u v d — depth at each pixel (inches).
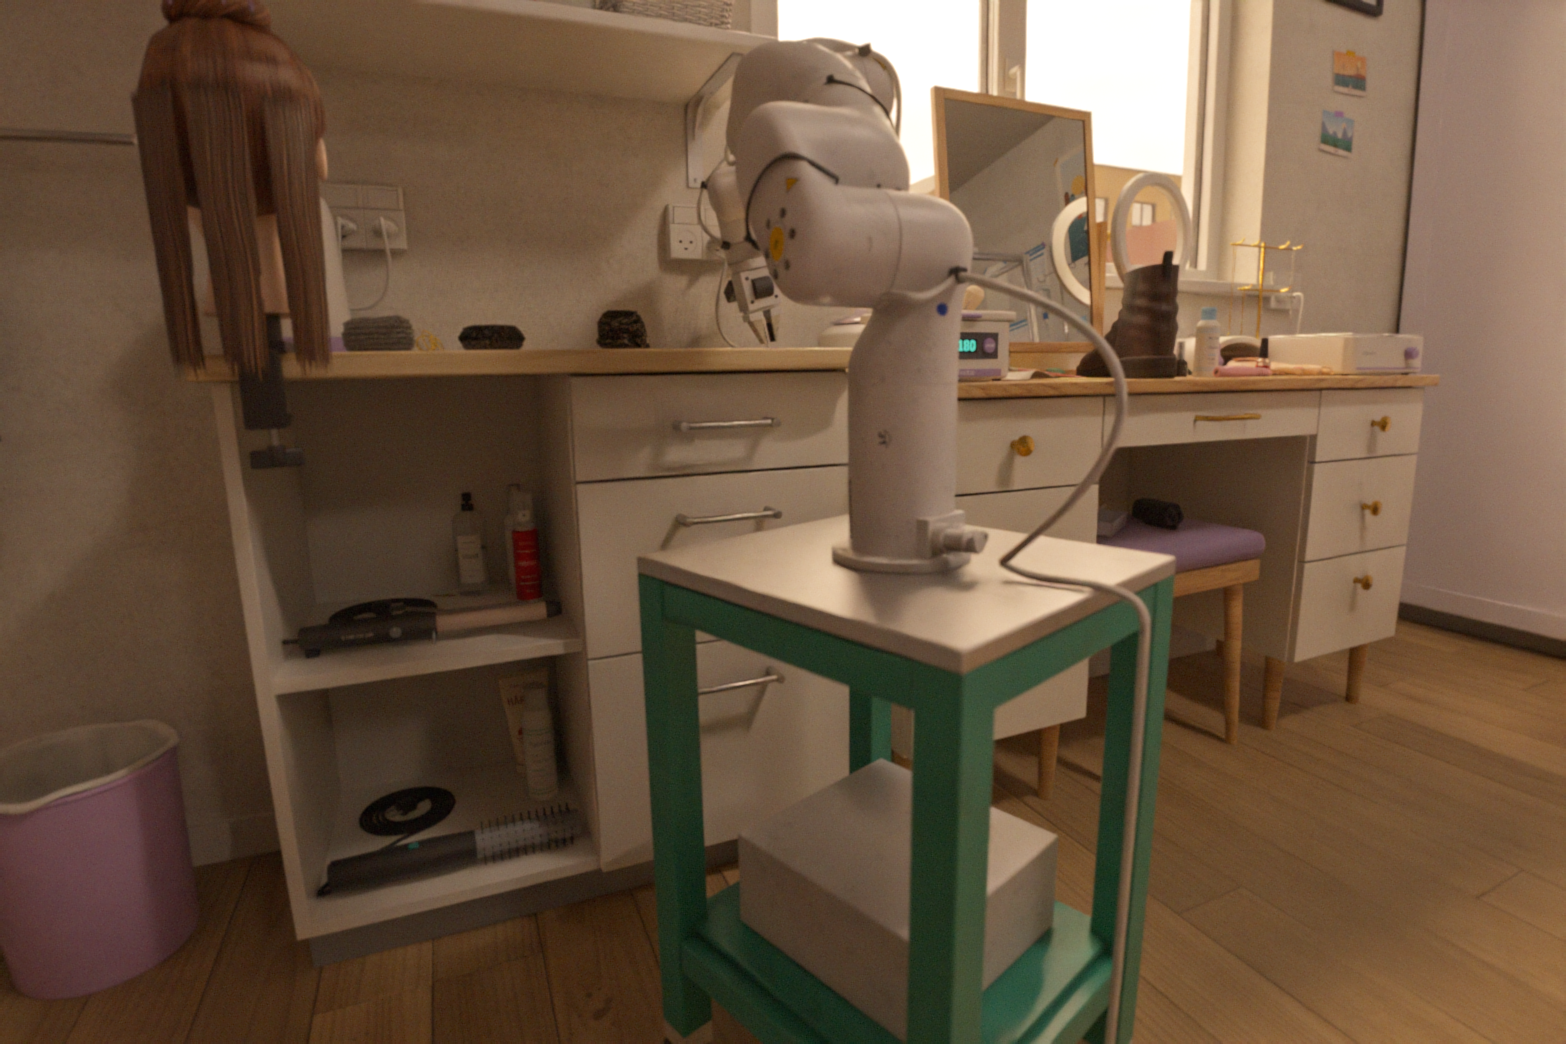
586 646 40.97
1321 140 79.11
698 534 42.43
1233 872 46.46
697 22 46.06
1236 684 61.53
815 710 47.15
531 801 49.74
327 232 41.01
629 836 43.58
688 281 55.54
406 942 41.57
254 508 35.84
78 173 41.06
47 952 36.54
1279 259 79.41
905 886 26.86
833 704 47.59
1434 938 40.10
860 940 25.82
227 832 48.68
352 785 51.24
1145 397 50.48
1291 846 48.78
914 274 24.57
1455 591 85.29
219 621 47.19
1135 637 27.12
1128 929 28.71
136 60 41.27
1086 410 48.64
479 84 48.29
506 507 52.48
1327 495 59.85
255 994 37.96
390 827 46.45
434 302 49.28
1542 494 77.13
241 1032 35.61
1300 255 80.62
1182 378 51.67
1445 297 83.68
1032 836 29.59
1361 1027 34.77
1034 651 21.02
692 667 29.29
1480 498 82.33
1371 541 63.23
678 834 29.78
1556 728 63.01
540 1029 36.07
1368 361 60.08
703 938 30.67
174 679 46.67
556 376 42.01
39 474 42.45
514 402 51.64
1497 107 77.31
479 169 49.08
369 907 39.54
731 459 42.51
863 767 35.16
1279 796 54.63
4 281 40.50
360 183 46.60
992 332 46.44
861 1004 26.22
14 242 40.41
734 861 48.92
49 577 43.35
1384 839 49.04
